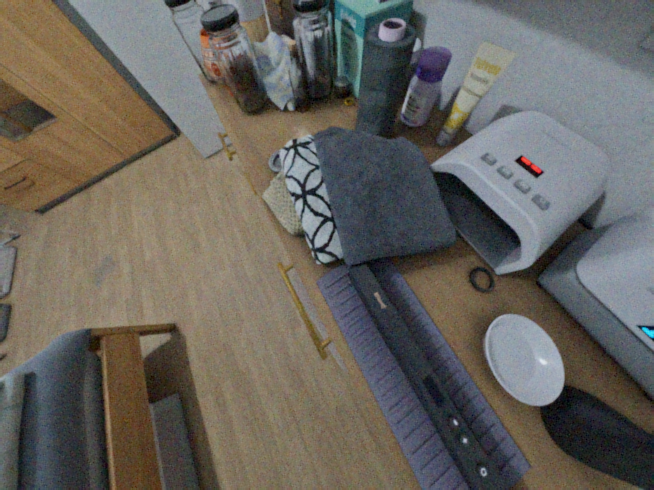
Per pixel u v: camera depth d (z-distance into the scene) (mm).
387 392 187
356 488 696
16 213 1408
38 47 878
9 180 1139
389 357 198
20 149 1077
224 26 253
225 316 977
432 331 205
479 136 223
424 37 308
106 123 1225
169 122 1535
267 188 294
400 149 226
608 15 161
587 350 188
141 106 1270
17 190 1193
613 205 215
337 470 720
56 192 1324
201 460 762
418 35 314
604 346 177
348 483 703
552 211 163
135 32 798
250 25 361
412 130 323
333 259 227
